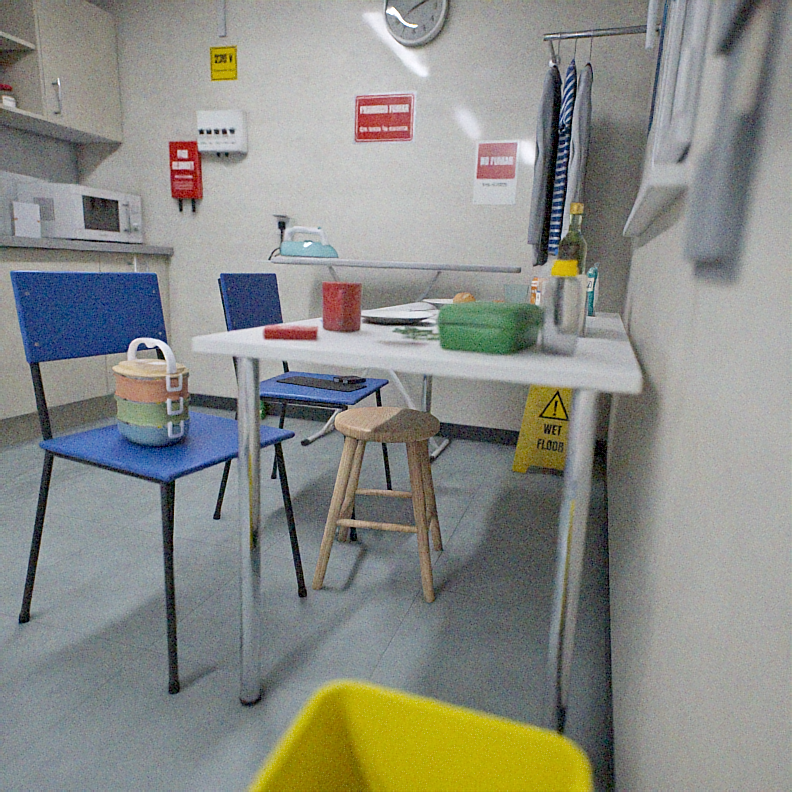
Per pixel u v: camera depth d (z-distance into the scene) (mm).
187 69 3290
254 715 1211
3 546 1862
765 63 444
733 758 352
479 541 2006
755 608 335
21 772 1071
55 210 3125
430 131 2958
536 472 2714
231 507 2202
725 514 422
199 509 2175
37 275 1381
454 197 2980
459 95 2888
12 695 1250
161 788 1044
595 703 1284
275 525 2066
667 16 1939
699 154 768
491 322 983
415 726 652
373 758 674
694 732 455
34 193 3144
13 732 1156
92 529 1991
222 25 3169
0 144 3165
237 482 2449
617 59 2664
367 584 1710
